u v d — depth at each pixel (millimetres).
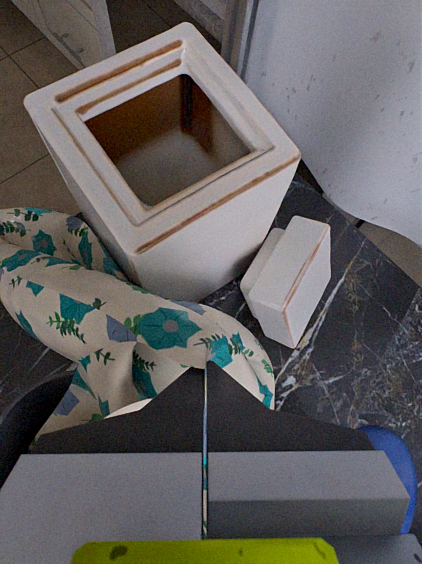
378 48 233
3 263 213
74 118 174
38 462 73
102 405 148
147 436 83
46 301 175
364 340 313
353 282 328
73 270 180
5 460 190
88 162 164
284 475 71
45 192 1226
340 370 303
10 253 217
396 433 292
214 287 297
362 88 258
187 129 255
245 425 88
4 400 276
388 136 261
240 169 170
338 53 261
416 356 312
